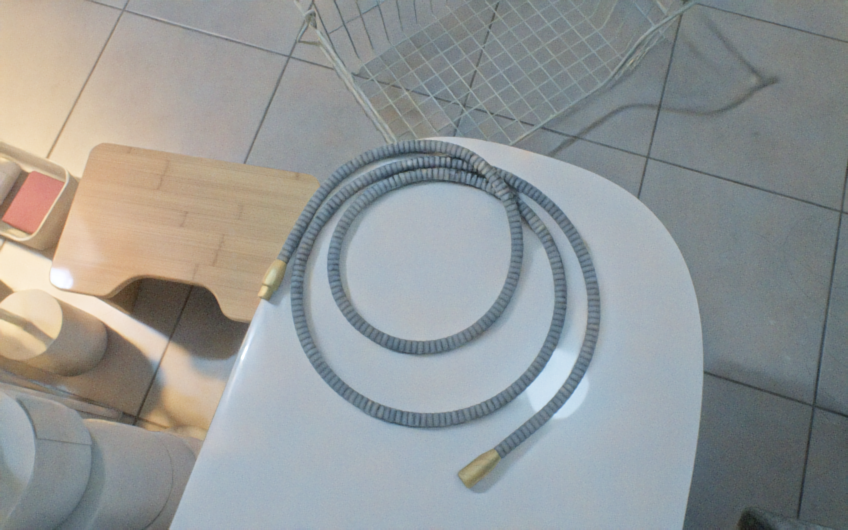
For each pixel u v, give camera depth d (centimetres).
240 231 91.5
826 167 113.9
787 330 105.9
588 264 60.3
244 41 121.6
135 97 118.4
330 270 60.3
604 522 55.0
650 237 62.3
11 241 110.8
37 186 109.5
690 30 121.8
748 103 117.5
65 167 114.6
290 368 58.8
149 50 121.2
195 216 92.1
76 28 122.6
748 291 107.8
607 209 63.1
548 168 64.4
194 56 120.8
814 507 98.3
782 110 117.1
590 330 58.6
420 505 55.3
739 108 117.2
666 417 57.5
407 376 58.4
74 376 104.4
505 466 56.2
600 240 62.1
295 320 59.0
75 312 98.0
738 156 114.6
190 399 103.3
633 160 114.5
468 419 56.5
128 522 68.9
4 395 54.4
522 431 55.9
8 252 110.2
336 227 61.6
